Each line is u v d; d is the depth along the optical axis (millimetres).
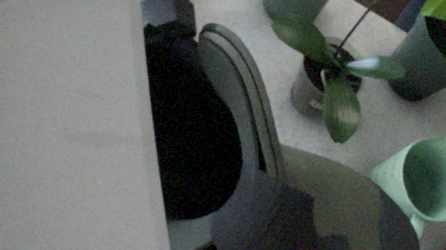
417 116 629
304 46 472
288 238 67
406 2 1741
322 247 75
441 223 563
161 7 89
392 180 448
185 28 97
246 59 80
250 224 70
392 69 445
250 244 68
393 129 612
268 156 77
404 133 612
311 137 584
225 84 100
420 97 613
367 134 601
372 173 528
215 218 91
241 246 69
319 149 579
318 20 670
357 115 453
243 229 71
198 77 158
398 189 432
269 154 77
